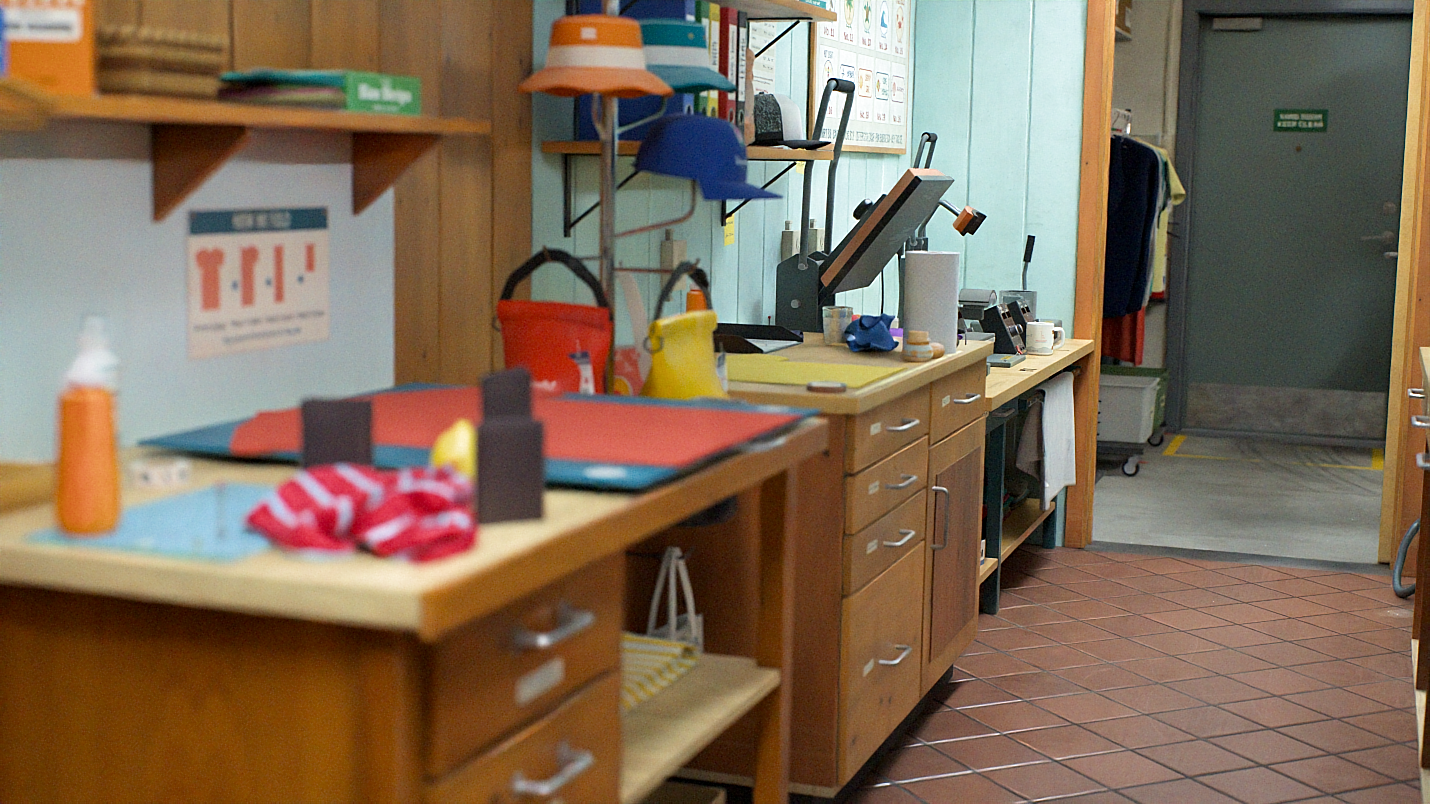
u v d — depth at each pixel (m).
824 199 5.358
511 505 1.905
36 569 1.750
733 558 3.471
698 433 2.408
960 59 6.203
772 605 2.755
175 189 2.366
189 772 1.755
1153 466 8.033
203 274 2.494
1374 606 5.470
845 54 5.405
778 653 2.761
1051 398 5.553
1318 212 8.823
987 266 6.254
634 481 2.062
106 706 1.781
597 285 2.999
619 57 2.898
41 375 2.204
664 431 2.421
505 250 3.417
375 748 1.664
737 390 3.425
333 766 1.697
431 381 3.178
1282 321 8.939
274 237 2.650
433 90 3.120
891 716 3.782
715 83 3.179
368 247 2.905
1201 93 8.946
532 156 3.505
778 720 2.773
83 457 1.765
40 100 1.502
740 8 4.170
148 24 2.391
